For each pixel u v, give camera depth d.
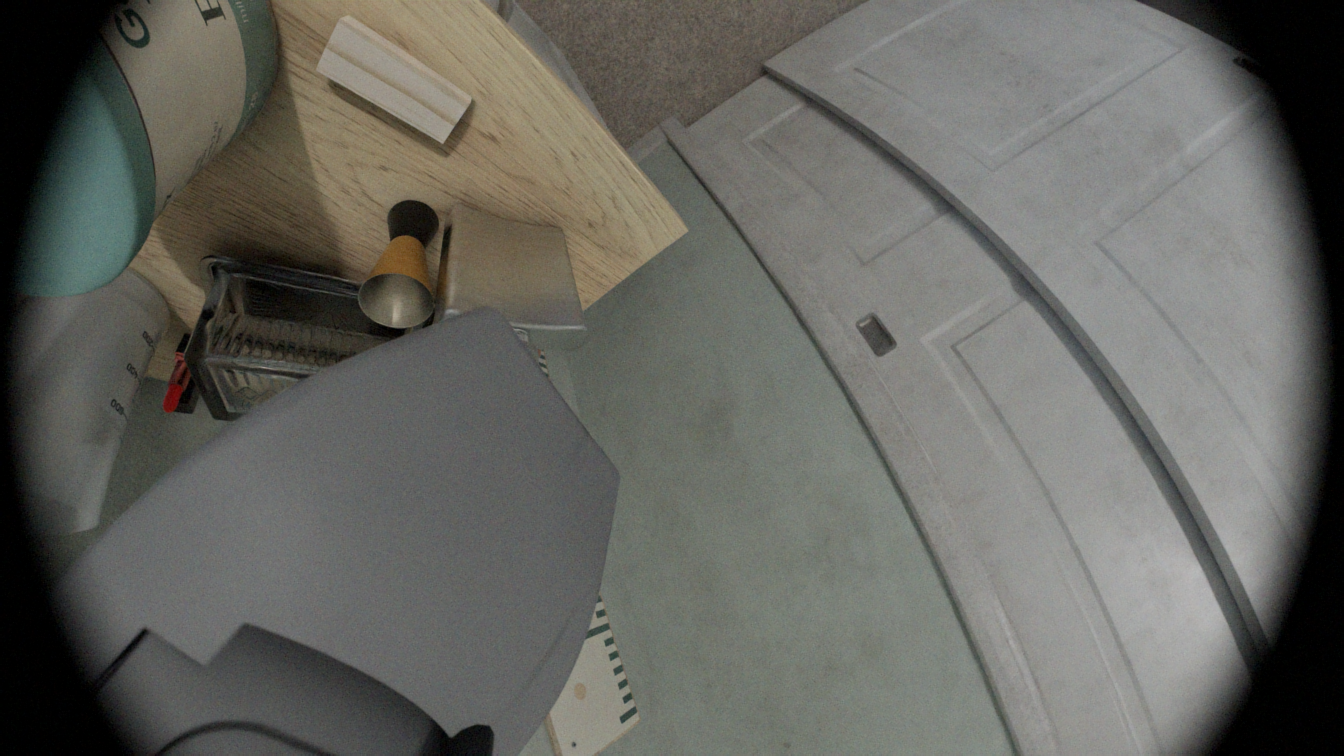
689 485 0.658
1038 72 0.483
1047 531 0.381
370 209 0.196
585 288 0.339
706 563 0.596
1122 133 0.374
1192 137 0.291
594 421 0.821
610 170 0.246
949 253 0.565
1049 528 0.381
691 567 0.607
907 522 0.456
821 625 0.470
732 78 0.956
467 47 0.146
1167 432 0.285
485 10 0.134
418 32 0.129
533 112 0.192
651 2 0.713
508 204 0.239
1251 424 0.209
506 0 0.188
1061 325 0.434
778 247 0.688
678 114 1.020
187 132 0.065
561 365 0.896
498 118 0.186
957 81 0.585
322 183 0.167
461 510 0.056
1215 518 0.217
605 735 0.405
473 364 0.067
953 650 0.363
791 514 0.550
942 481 0.447
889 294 0.610
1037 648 0.330
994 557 0.408
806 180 0.777
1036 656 0.326
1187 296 0.293
